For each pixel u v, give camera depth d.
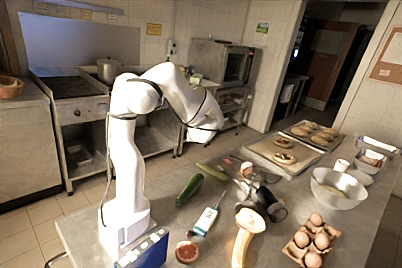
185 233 0.746
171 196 0.894
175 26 2.776
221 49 2.676
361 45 6.369
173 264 0.645
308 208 0.949
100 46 2.263
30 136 1.611
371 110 2.730
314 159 1.350
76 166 2.048
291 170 1.196
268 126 3.906
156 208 0.826
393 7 2.407
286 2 3.145
